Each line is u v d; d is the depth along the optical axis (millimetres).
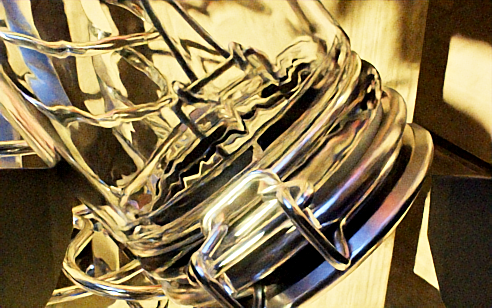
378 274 430
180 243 131
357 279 424
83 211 232
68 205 143
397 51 384
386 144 133
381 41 378
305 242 128
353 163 131
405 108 142
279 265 129
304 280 131
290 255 128
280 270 134
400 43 383
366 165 130
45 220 129
